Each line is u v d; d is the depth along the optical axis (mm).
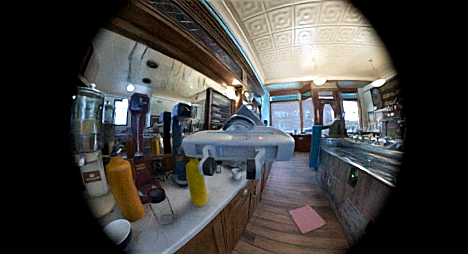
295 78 3271
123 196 99
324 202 743
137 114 238
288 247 343
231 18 1113
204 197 280
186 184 375
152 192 156
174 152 460
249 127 222
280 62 2539
